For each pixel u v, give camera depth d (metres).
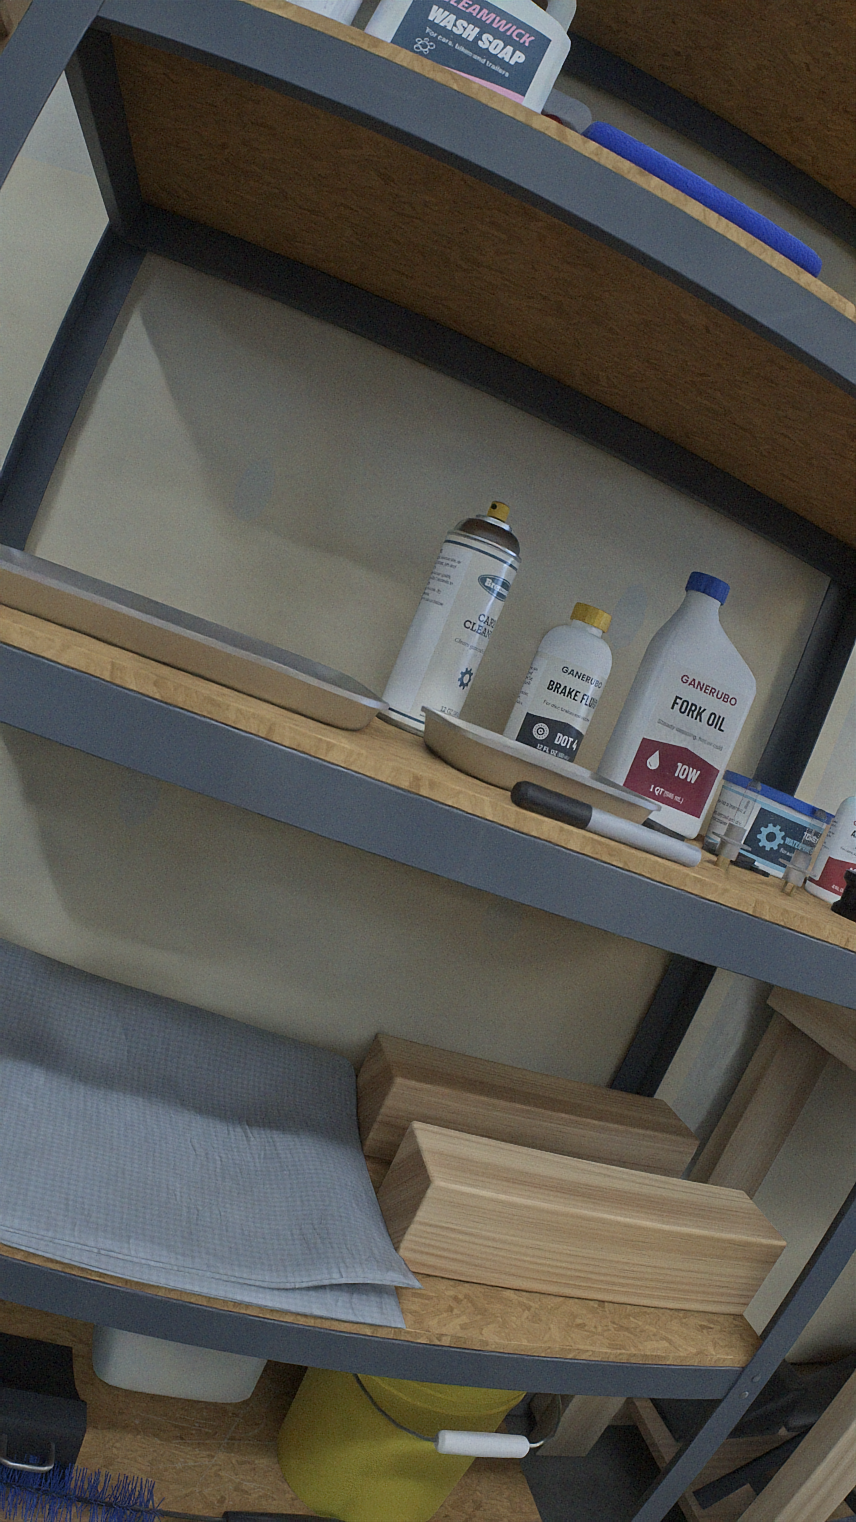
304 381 0.829
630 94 0.791
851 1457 0.700
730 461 0.861
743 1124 1.021
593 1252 0.681
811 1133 1.155
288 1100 0.813
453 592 0.731
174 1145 0.693
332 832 0.499
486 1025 1.009
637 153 0.502
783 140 0.807
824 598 0.969
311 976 0.954
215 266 0.757
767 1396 1.055
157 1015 0.831
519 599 0.916
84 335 0.761
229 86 0.490
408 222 0.619
